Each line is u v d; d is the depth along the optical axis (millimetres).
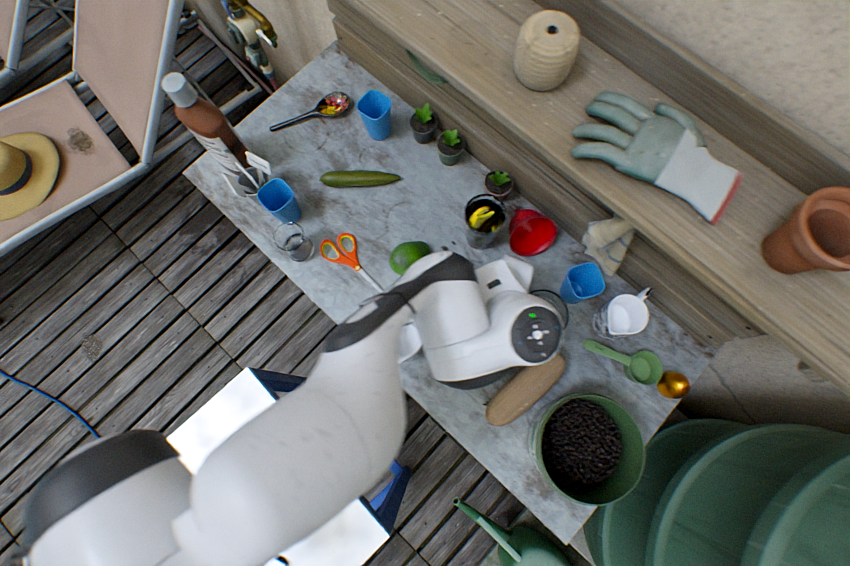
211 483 308
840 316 516
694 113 579
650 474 918
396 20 627
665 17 555
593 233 677
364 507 875
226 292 1845
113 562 298
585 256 958
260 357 1779
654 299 910
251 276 1860
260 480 307
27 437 1720
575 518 835
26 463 1696
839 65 463
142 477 331
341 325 463
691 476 788
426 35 620
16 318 1834
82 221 1934
